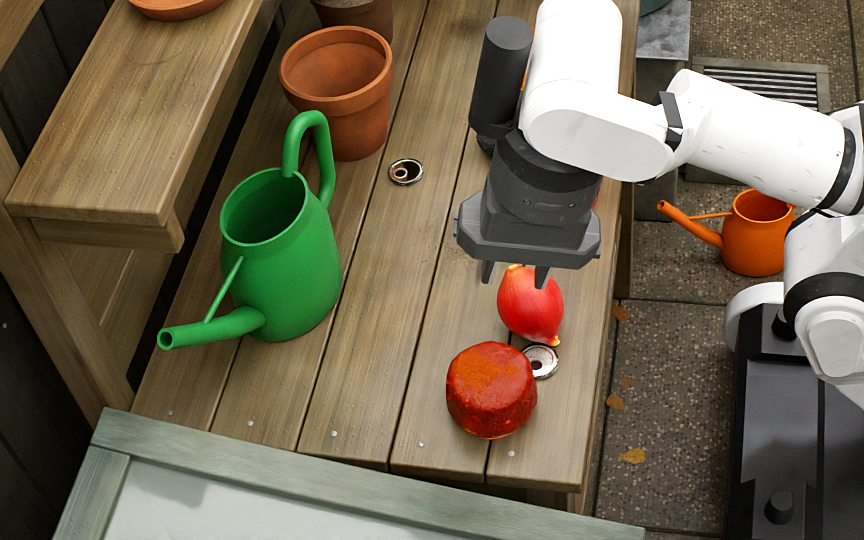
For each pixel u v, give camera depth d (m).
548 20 0.864
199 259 1.456
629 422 2.151
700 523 1.995
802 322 1.542
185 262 1.750
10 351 1.295
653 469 2.080
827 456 1.850
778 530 1.738
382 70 1.438
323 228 1.313
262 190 1.344
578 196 0.909
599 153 0.835
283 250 1.268
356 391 1.295
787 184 0.851
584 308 1.318
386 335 1.337
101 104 1.111
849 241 1.466
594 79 0.819
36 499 1.367
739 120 0.838
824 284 1.514
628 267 2.260
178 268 1.727
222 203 1.512
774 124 0.841
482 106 0.883
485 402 1.190
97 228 1.078
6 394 1.291
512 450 1.216
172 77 1.119
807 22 2.777
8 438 1.301
